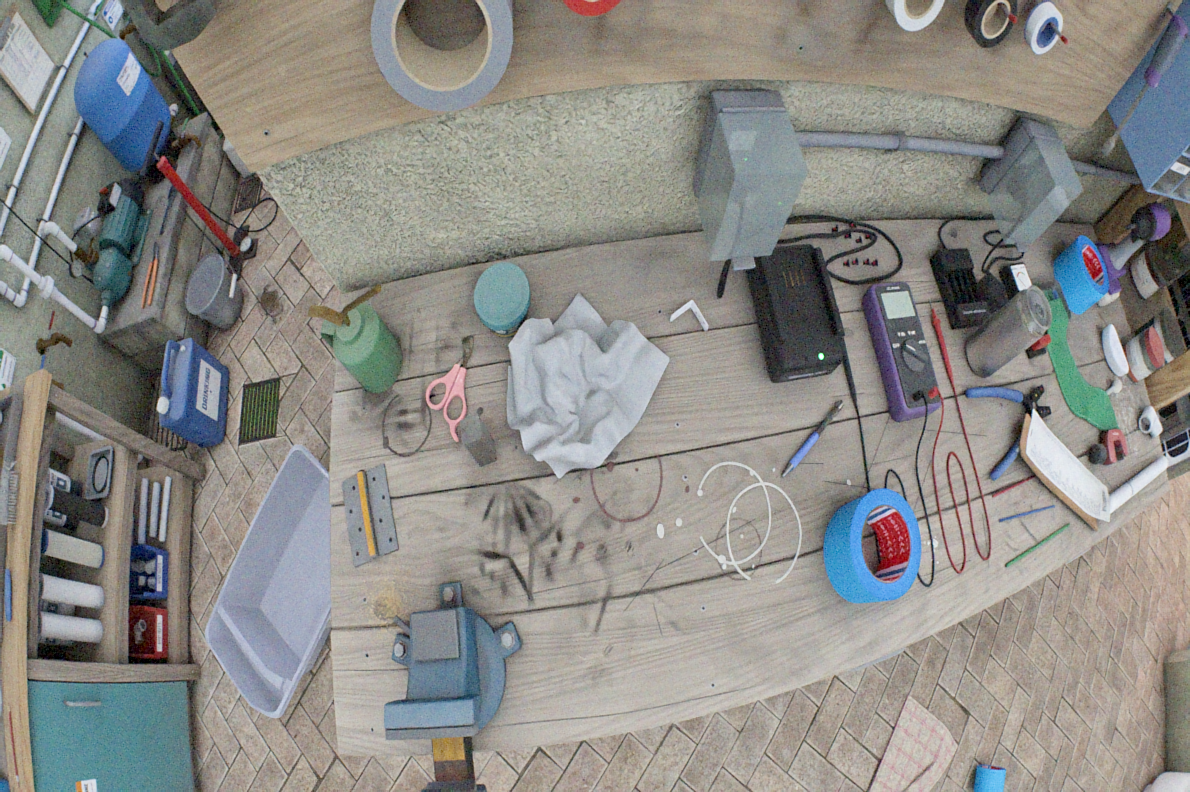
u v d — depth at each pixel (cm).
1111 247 67.6
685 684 55.9
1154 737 115.7
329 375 163.7
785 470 62.4
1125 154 58.9
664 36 41.7
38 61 85.9
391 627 57.3
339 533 60.5
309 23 33.1
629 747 132.2
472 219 65.4
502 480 63.0
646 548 60.5
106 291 126.3
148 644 125.2
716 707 55.0
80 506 97.0
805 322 63.1
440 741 48.1
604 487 62.6
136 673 102.0
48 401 81.2
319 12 32.6
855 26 40.9
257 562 135.1
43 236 99.8
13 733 52.4
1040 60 41.3
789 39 42.4
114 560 105.0
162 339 148.5
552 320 69.0
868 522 60.7
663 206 69.4
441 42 38.4
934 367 67.5
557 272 71.1
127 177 147.1
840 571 55.6
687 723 134.1
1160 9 28.5
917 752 127.6
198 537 146.1
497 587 59.1
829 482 62.7
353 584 58.7
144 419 158.5
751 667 56.3
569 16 38.8
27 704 57.9
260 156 42.6
